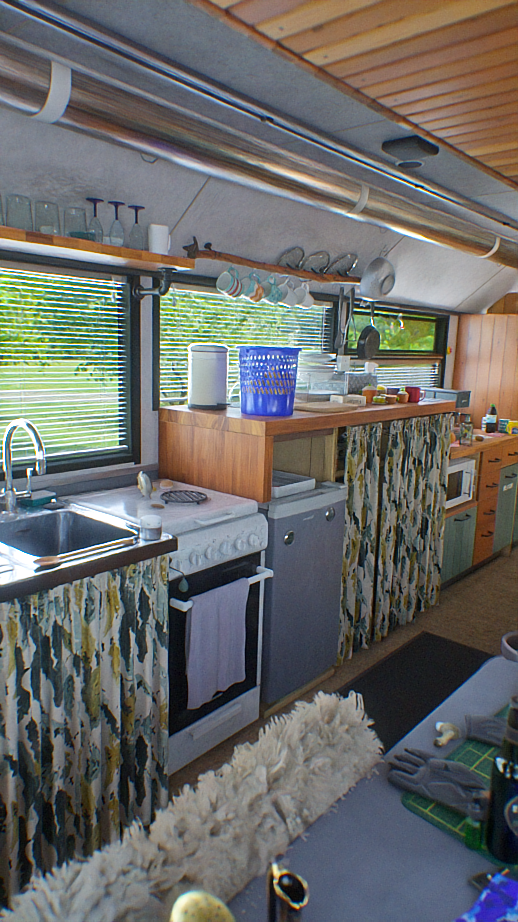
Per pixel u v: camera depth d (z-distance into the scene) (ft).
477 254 11.797
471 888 2.862
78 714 5.554
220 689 7.027
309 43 2.720
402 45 2.716
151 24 4.404
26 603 5.045
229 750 7.660
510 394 14.822
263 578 7.356
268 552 7.942
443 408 11.079
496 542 14.361
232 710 7.523
